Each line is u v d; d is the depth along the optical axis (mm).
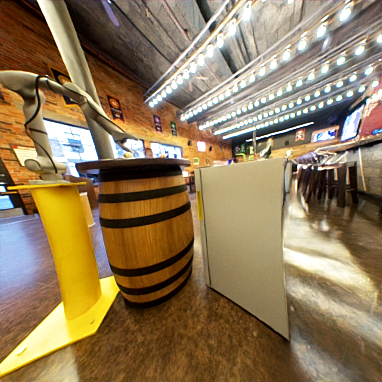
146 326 724
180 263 814
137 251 678
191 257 936
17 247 1965
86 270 825
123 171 650
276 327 646
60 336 765
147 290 745
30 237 2268
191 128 9949
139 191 653
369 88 8568
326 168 2282
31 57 4303
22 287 1186
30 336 807
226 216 682
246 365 577
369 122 8272
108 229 693
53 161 740
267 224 565
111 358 648
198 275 987
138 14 4149
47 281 1189
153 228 680
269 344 626
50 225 725
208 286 891
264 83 5733
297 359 595
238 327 677
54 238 738
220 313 735
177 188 782
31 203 4159
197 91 7290
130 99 6245
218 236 742
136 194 650
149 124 7022
